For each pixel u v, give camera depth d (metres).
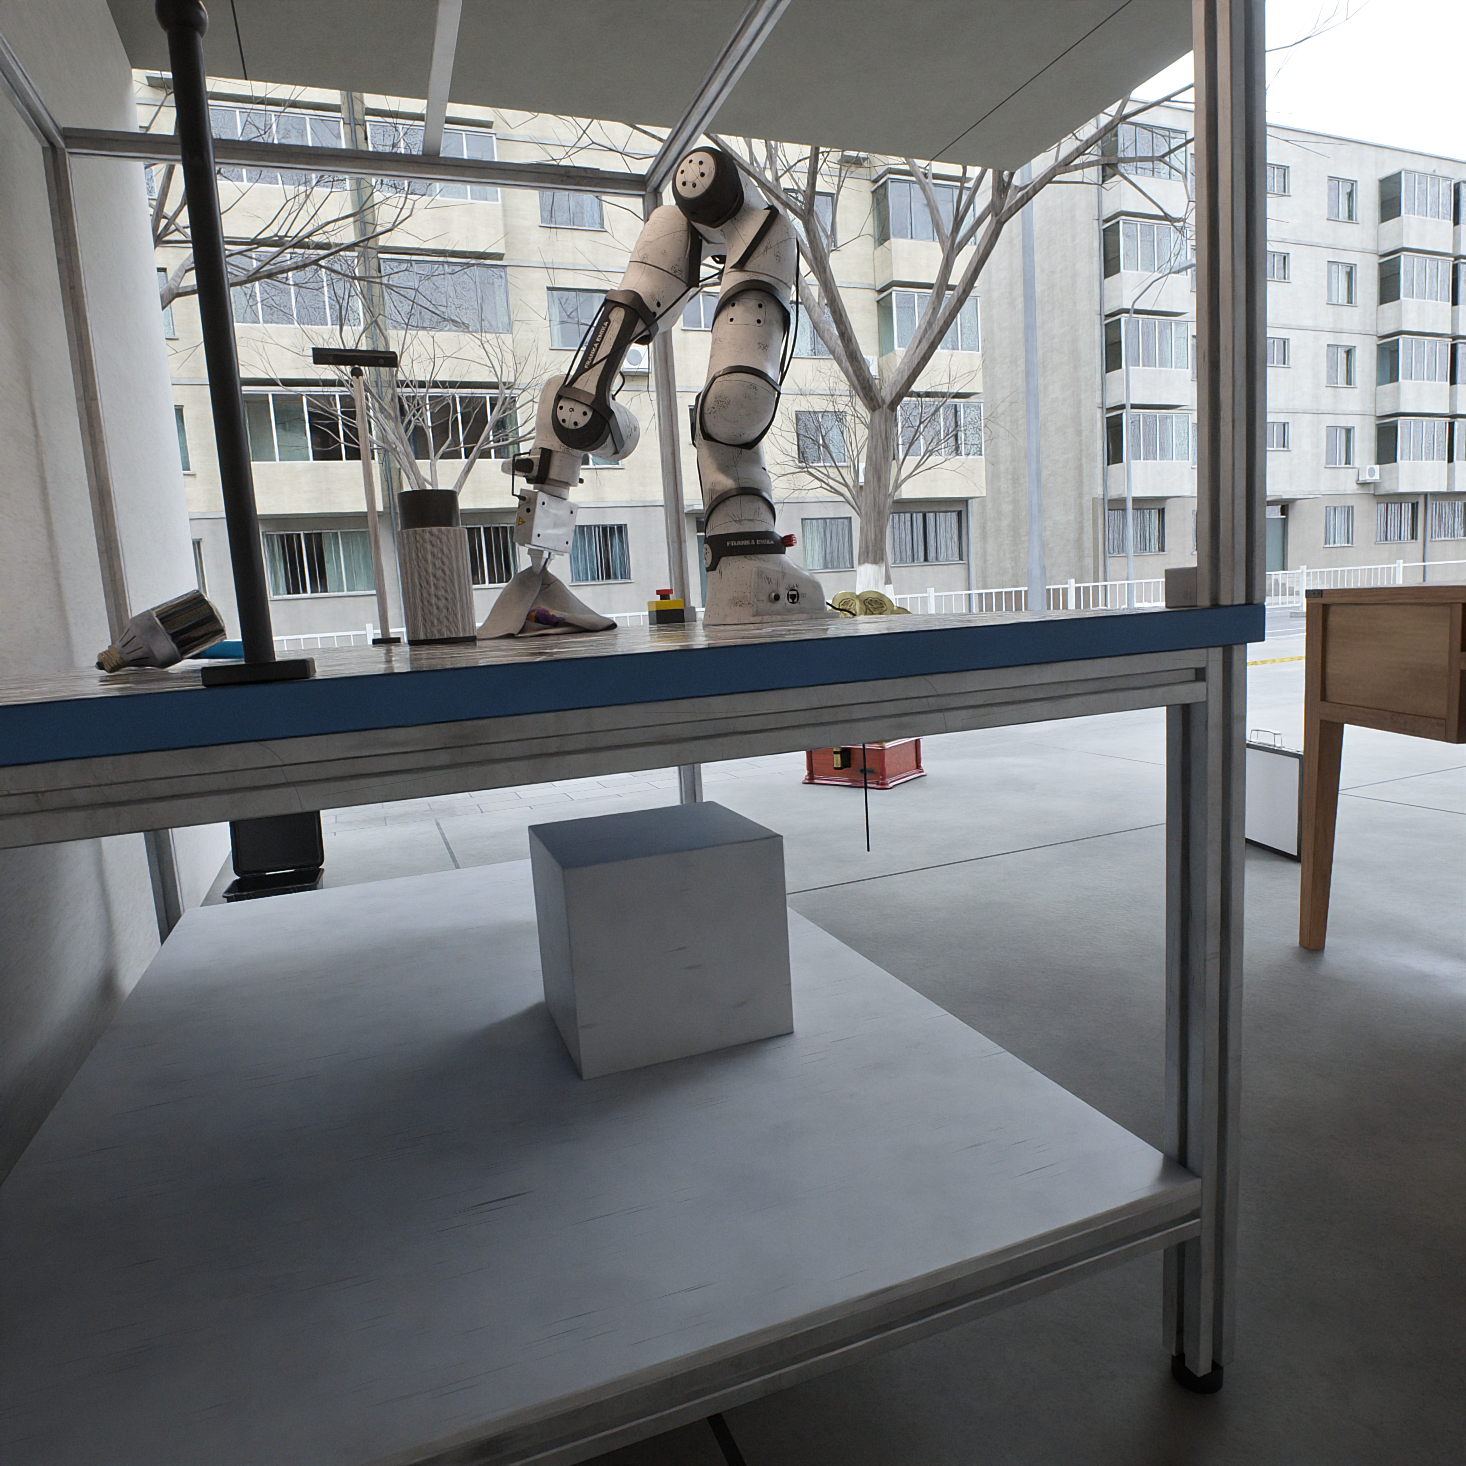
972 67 3.760
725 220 1.431
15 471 1.674
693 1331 0.745
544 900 1.303
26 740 0.523
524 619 1.613
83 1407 0.701
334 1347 0.750
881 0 3.295
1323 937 2.018
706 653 0.655
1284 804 2.675
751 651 0.666
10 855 1.448
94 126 2.639
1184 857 0.879
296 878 3.014
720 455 1.514
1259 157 0.773
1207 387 0.813
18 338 1.769
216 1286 0.830
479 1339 0.750
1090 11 3.426
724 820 1.331
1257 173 0.774
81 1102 1.186
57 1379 0.730
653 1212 0.899
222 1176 1.003
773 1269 0.810
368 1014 1.411
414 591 1.487
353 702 0.580
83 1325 0.789
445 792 0.614
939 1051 1.181
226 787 0.579
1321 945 2.021
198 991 1.546
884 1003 1.332
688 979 1.200
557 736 0.637
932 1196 0.895
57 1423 0.687
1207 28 0.772
